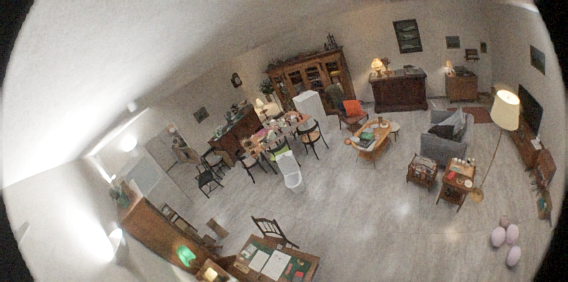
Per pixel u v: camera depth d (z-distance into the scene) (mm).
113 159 2697
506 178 1130
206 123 4872
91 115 513
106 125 1043
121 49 300
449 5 1919
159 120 3711
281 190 3484
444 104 3253
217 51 1643
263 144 3729
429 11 2362
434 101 3536
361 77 4438
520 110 1022
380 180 2665
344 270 1760
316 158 3863
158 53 569
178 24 426
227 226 3177
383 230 1968
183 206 3983
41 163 201
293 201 3124
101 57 243
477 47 2033
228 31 962
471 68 2468
